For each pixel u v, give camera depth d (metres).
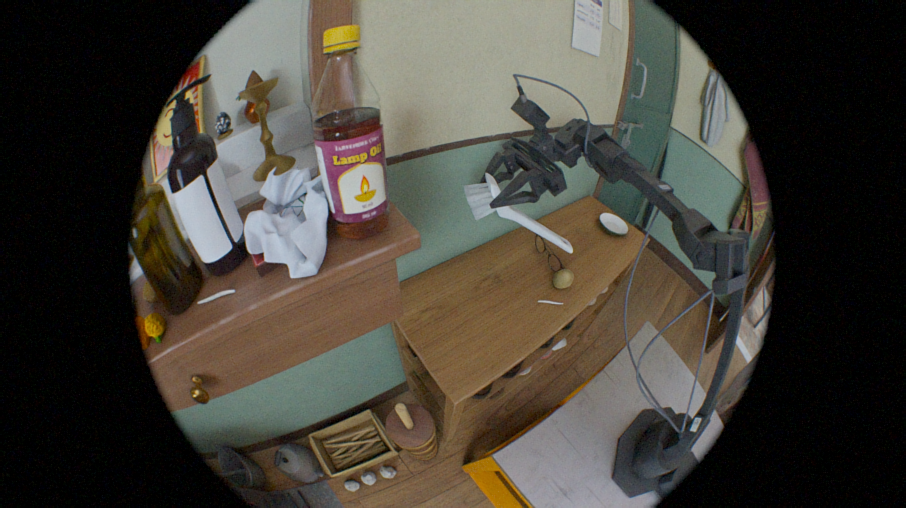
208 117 0.308
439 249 0.634
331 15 0.202
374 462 0.777
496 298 0.596
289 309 0.241
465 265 0.663
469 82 0.405
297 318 0.254
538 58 0.438
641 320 1.351
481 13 0.317
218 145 0.301
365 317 0.320
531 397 1.070
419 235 0.277
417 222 0.543
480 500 0.727
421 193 0.504
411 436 0.479
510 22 0.351
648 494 0.216
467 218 0.625
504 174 0.468
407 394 1.070
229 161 0.334
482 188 0.437
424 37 0.310
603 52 0.513
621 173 0.337
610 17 0.420
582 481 0.291
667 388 0.395
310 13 0.183
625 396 0.403
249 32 0.244
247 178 0.340
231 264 0.218
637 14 0.435
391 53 0.304
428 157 0.462
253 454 0.700
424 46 0.321
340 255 0.250
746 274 0.154
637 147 1.007
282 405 0.637
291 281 0.223
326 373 0.670
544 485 0.298
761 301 1.324
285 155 0.361
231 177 0.349
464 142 0.485
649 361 0.451
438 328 0.537
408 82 0.351
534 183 0.395
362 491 0.719
